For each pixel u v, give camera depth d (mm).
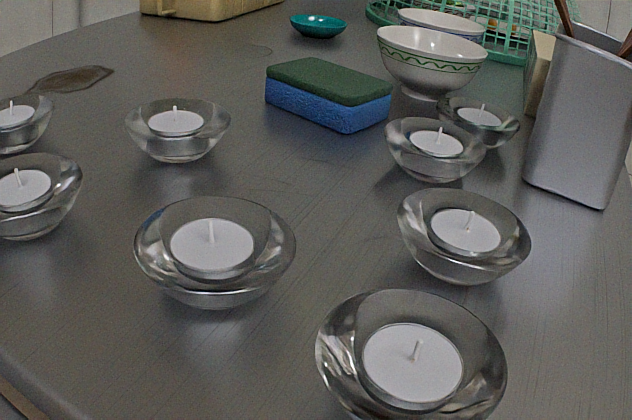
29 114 336
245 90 468
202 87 466
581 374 208
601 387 200
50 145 345
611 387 200
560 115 327
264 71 521
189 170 331
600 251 298
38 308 211
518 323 237
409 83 480
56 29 1481
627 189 384
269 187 323
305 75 419
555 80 320
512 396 197
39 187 255
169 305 226
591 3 919
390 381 174
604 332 233
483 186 354
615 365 212
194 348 206
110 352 198
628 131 305
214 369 198
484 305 246
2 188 251
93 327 208
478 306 246
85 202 288
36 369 182
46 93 432
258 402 187
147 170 326
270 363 204
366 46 657
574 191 344
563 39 303
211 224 226
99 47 567
